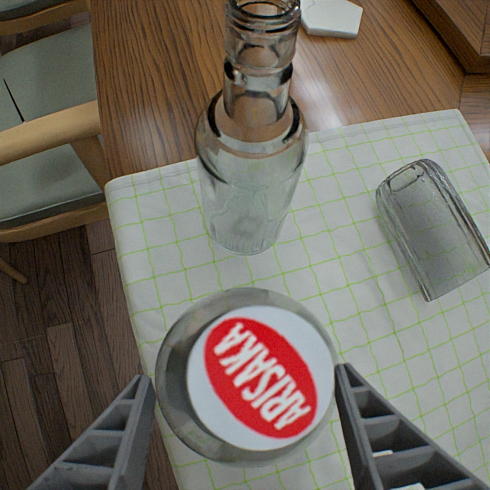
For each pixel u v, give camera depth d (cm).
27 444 90.5
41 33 141.0
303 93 37.9
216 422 7.6
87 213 73.7
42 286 106.1
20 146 45.2
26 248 109.6
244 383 7.9
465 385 29.0
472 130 37.9
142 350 29.1
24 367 98.0
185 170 34.3
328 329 30.3
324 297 31.1
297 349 8.2
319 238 32.7
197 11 41.8
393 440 10.3
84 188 68.1
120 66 38.4
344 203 33.9
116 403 11.3
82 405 95.9
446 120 37.8
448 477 8.1
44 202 67.2
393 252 32.6
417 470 8.9
